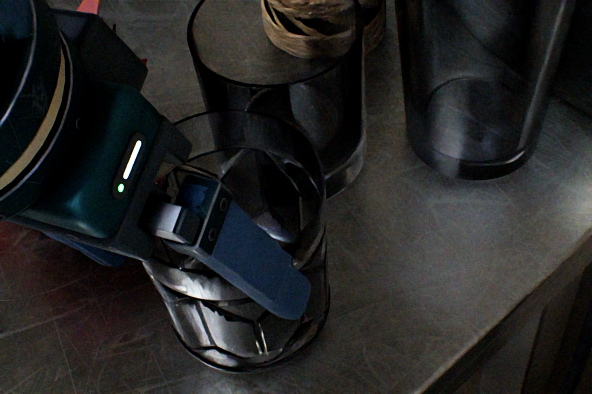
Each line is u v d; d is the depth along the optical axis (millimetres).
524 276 455
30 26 218
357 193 493
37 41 217
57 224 252
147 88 553
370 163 505
